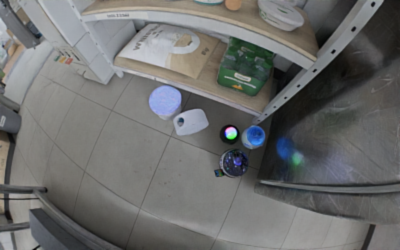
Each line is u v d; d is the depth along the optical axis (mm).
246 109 608
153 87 769
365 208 88
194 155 662
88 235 392
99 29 501
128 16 318
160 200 593
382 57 88
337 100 242
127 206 573
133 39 634
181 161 652
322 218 543
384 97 96
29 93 776
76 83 785
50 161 604
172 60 570
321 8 292
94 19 341
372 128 124
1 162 371
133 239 519
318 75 346
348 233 466
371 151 117
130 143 670
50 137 654
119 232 524
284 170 402
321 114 301
